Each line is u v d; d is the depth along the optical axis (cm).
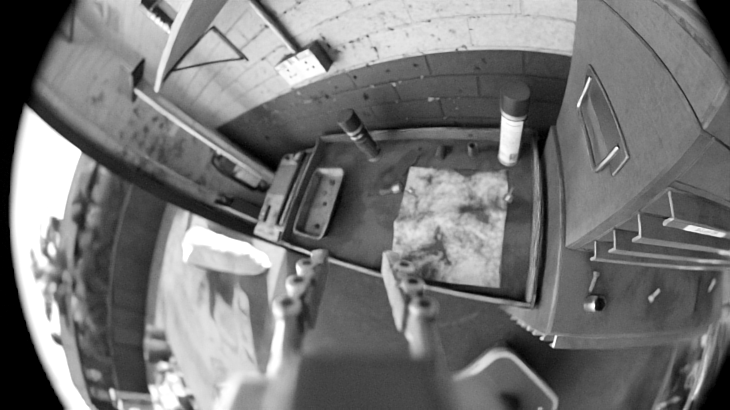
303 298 11.4
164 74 26.1
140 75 30.0
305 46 42.4
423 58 41.8
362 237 62.5
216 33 36.7
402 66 45.7
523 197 47.4
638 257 16.8
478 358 92.4
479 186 53.4
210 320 213.2
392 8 31.0
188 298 264.3
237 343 177.7
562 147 33.4
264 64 51.0
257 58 48.5
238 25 35.7
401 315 11.4
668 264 12.4
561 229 31.1
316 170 75.7
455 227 52.0
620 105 11.4
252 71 54.1
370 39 39.8
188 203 87.5
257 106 73.7
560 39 23.4
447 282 48.4
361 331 134.5
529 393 62.8
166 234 480.1
